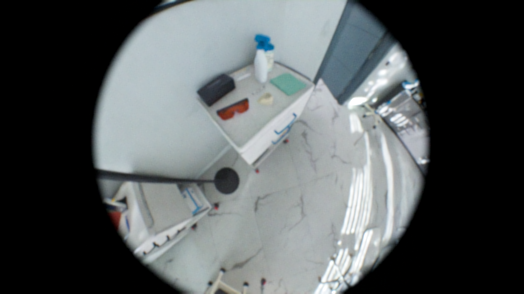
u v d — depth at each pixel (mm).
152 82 244
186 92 403
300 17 386
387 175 1000
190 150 709
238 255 738
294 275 607
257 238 831
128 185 291
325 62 729
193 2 140
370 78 909
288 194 1025
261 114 396
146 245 203
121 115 198
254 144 385
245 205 983
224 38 330
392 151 1165
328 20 378
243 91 453
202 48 304
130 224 211
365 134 1315
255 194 1032
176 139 533
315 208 944
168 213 385
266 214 943
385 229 658
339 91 1421
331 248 713
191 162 813
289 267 662
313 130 1335
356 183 1015
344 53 1031
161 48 190
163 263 548
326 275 553
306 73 875
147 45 148
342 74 1236
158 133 401
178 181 369
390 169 1033
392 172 1006
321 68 799
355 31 676
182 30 195
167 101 350
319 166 1138
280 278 600
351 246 677
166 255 615
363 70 855
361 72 898
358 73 957
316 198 990
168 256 615
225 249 762
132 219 224
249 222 907
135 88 200
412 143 950
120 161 258
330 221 862
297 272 623
